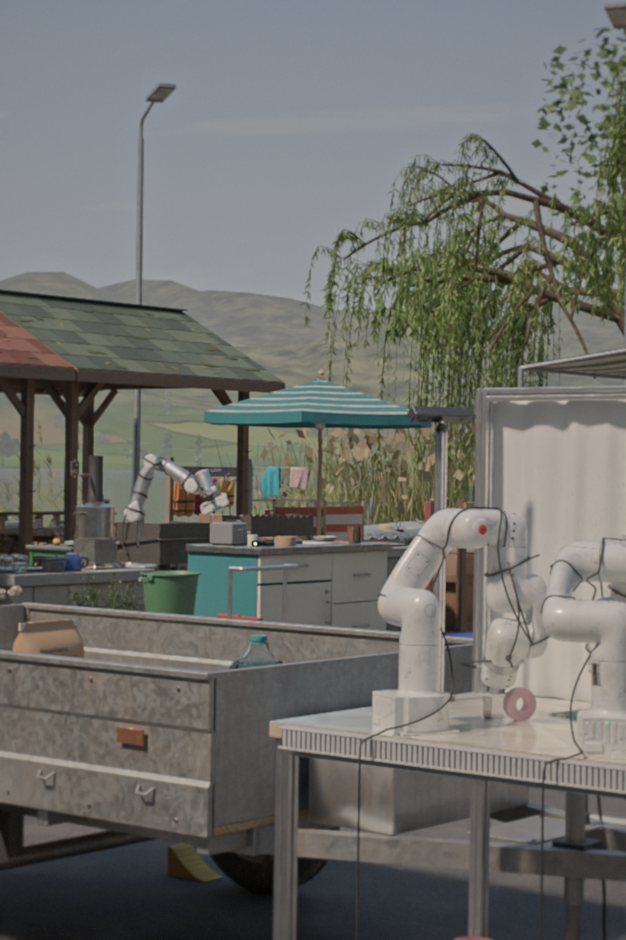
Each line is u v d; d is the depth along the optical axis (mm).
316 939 5776
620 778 3489
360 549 10669
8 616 6880
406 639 3901
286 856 4017
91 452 21086
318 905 6227
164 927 5898
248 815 4817
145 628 6591
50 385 18018
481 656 4602
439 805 4926
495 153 24856
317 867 6303
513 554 3985
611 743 3578
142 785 4832
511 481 4622
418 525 24721
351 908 6191
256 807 4841
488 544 4040
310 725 3984
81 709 4967
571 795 4660
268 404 16461
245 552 10075
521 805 5227
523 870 4649
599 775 3519
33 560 15757
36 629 5825
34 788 5072
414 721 3849
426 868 6831
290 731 3963
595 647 3707
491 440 4618
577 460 4495
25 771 5094
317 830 4841
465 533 3943
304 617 10328
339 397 16530
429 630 3894
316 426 16987
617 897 6410
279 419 16104
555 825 4931
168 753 4790
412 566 4030
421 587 4041
